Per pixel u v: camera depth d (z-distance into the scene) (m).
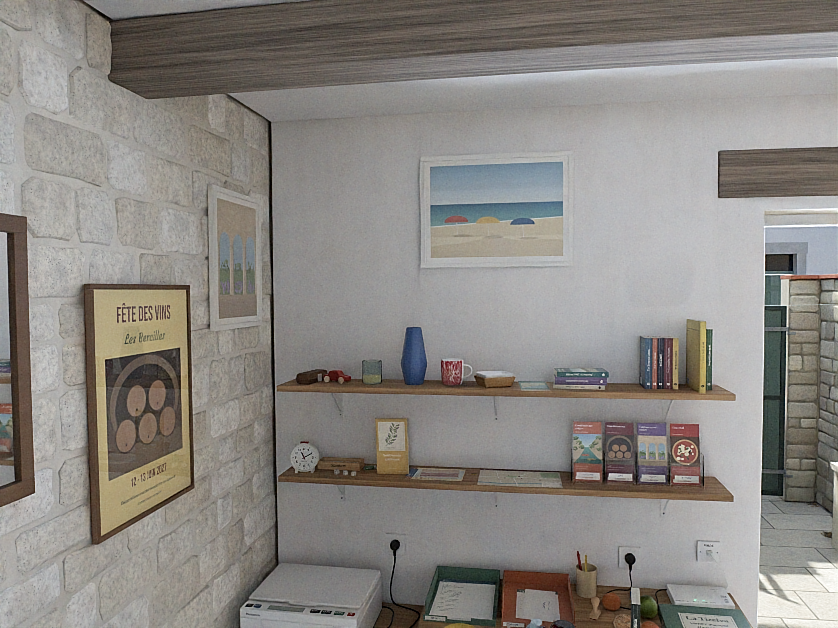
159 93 1.683
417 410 2.491
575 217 2.360
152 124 1.753
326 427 2.558
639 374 2.340
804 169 2.202
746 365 2.274
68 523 1.418
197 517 2.003
